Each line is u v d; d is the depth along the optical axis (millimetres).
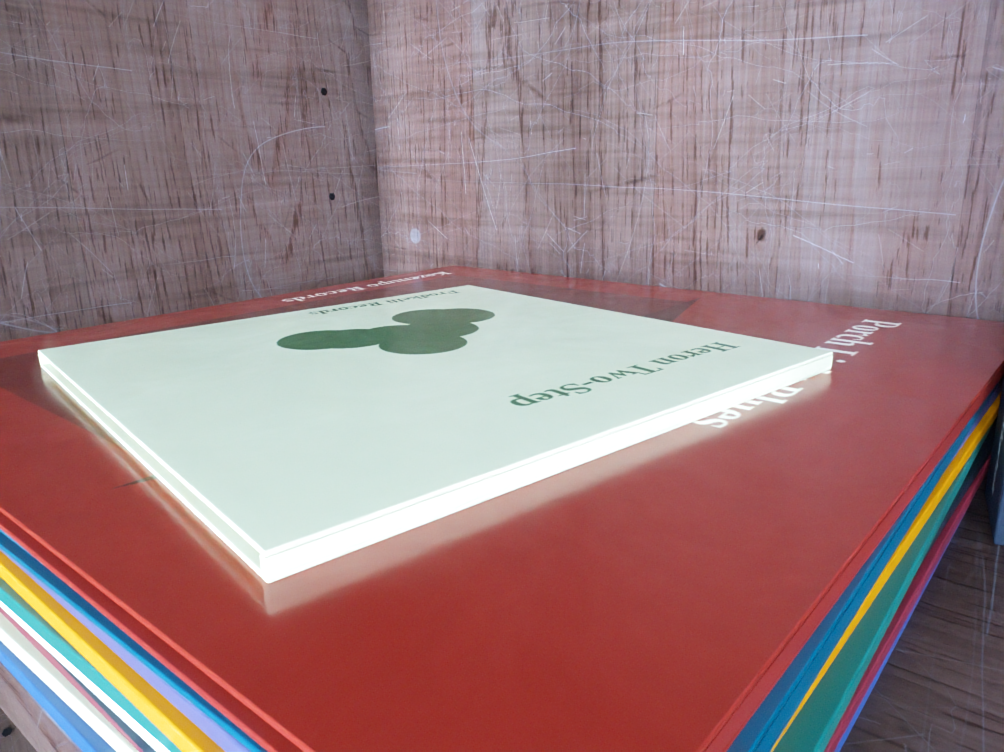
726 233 370
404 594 121
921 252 318
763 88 345
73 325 383
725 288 377
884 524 146
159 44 394
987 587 199
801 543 134
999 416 238
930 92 304
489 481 153
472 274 450
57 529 145
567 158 419
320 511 137
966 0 290
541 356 240
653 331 270
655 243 396
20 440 192
